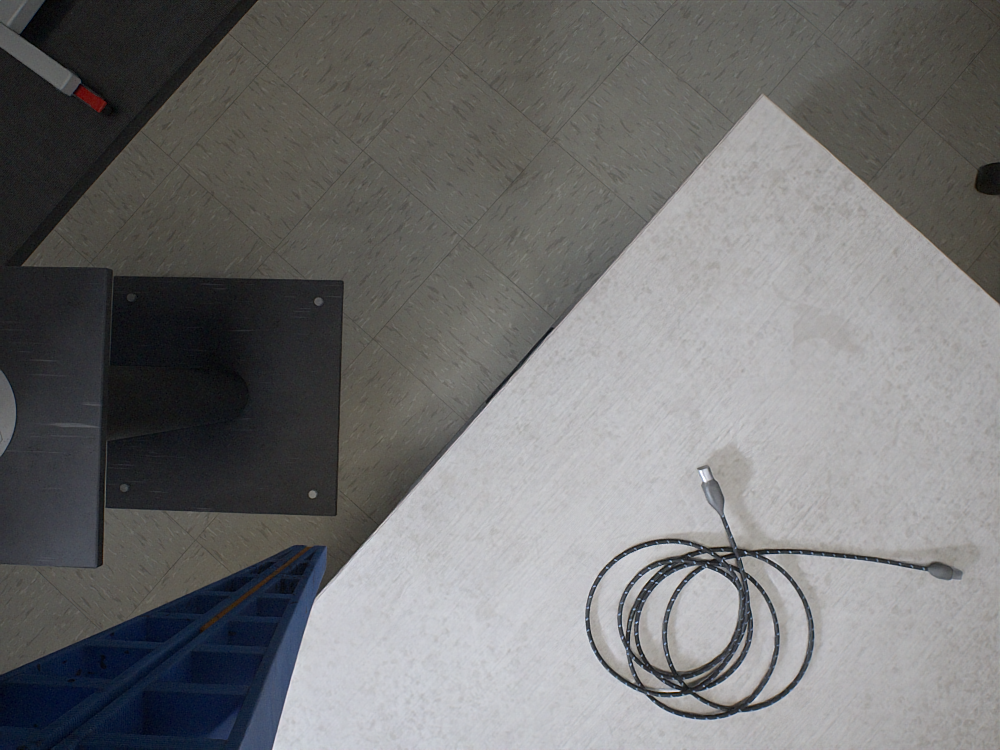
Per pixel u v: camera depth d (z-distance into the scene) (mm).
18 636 1175
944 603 434
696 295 440
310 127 1193
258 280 1174
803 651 434
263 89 1195
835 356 439
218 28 1196
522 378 440
